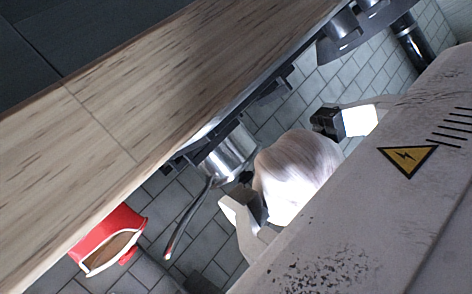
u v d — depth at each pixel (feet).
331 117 0.482
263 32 0.391
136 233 1.210
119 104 0.281
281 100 3.056
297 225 0.290
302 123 3.155
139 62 0.297
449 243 0.226
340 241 0.255
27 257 0.227
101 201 0.259
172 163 1.436
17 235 0.226
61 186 0.245
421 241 0.228
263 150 0.441
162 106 0.302
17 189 0.230
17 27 0.359
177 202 2.318
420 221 0.241
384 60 4.191
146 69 0.300
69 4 0.393
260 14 0.394
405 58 4.500
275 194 0.417
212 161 1.703
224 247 2.457
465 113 0.322
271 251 0.278
